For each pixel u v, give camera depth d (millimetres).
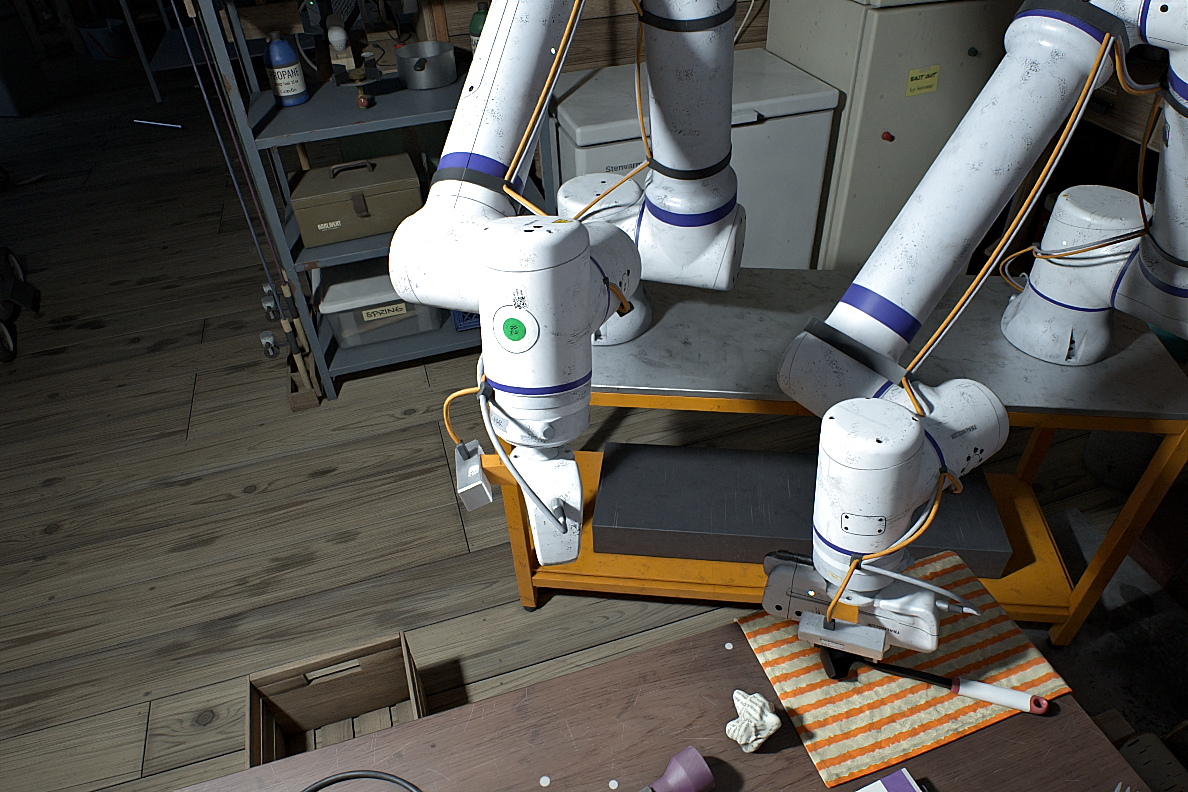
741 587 1755
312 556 2050
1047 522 2036
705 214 1251
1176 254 1082
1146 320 1257
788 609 903
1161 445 1364
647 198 1291
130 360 2796
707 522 1762
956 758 828
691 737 861
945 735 844
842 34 2285
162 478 2304
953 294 1587
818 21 2386
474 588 1952
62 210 3871
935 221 864
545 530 663
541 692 911
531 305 633
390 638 1559
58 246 3553
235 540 2102
